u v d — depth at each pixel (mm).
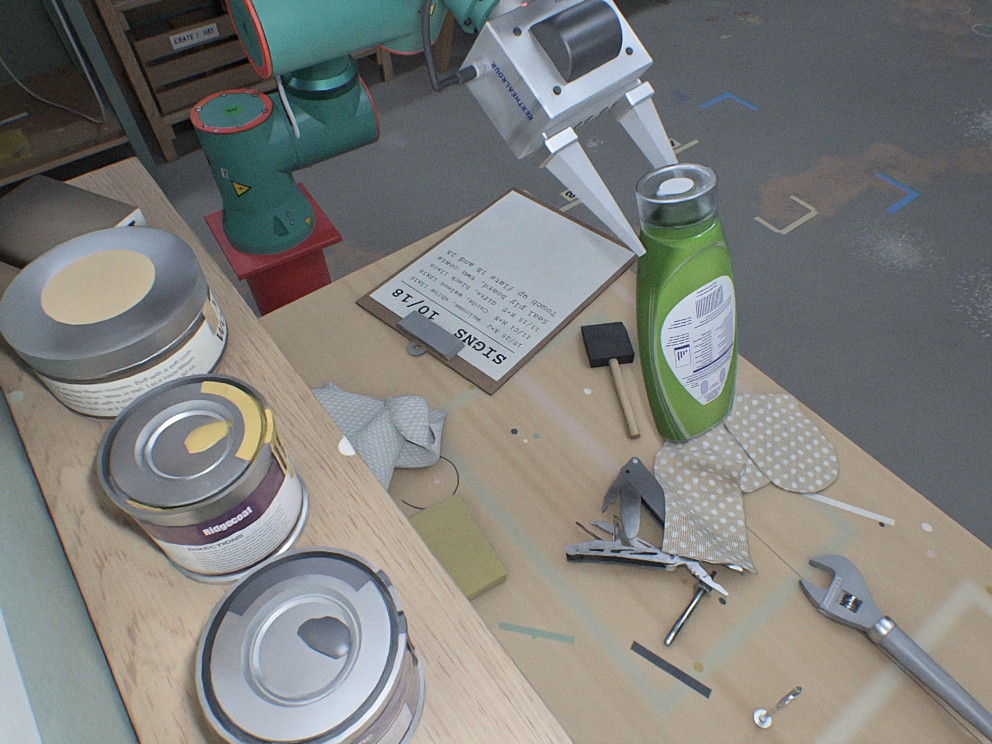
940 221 2110
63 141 2037
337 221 2136
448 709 301
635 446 739
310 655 248
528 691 305
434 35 627
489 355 815
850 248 2036
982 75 2650
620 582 645
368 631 249
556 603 634
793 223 2108
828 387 1714
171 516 280
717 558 633
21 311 370
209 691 240
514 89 474
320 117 1031
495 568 640
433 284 892
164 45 2131
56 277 386
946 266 1984
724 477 693
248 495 298
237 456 296
